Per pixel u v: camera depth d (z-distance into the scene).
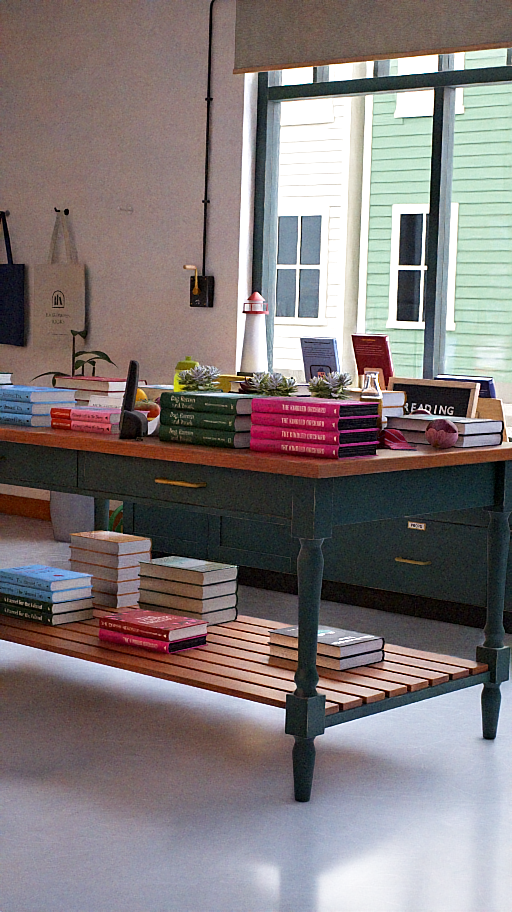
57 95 7.724
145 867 3.076
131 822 3.341
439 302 6.456
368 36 6.440
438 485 3.818
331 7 6.556
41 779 3.623
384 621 5.601
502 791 3.639
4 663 4.770
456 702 4.462
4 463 4.127
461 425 3.869
